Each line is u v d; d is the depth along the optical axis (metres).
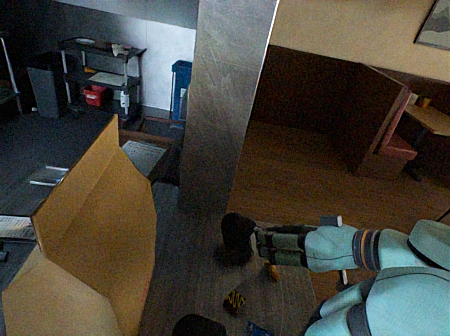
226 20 0.452
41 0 2.869
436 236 0.312
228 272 0.553
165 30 2.988
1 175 2.158
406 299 0.150
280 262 0.454
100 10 2.902
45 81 2.821
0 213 0.827
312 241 0.408
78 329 0.303
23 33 3.054
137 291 0.347
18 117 2.942
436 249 0.306
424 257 0.318
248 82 0.508
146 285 0.431
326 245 0.396
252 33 0.462
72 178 0.251
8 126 2.760
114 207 0.326
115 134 0.364
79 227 0.266
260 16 0.448
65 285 0.256
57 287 0.259
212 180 0.637
